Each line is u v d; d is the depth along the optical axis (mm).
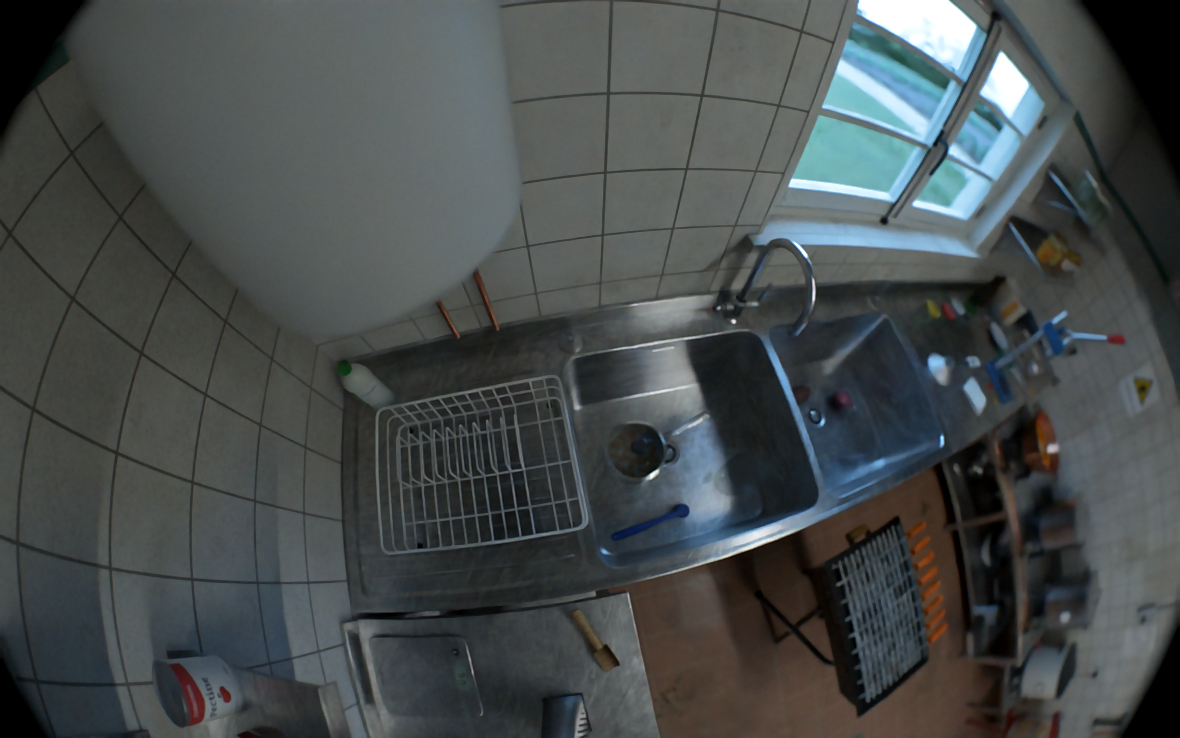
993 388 873
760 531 736
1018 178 476
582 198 594
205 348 397
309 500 640
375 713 543
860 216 781
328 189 163
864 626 776
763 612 1405
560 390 748
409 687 579
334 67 106
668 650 1359
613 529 1032
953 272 969
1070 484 740
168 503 275
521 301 830
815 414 1162
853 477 1067
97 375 171
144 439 251
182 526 291
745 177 584
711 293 922
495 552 736
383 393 825
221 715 156
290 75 93
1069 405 779
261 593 413
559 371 900
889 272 940
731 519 1034
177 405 326
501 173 272
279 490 549
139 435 242
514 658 638
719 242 753
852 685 702
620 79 391
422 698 571
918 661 699
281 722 198
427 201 220
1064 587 520
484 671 623
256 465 498
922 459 781
